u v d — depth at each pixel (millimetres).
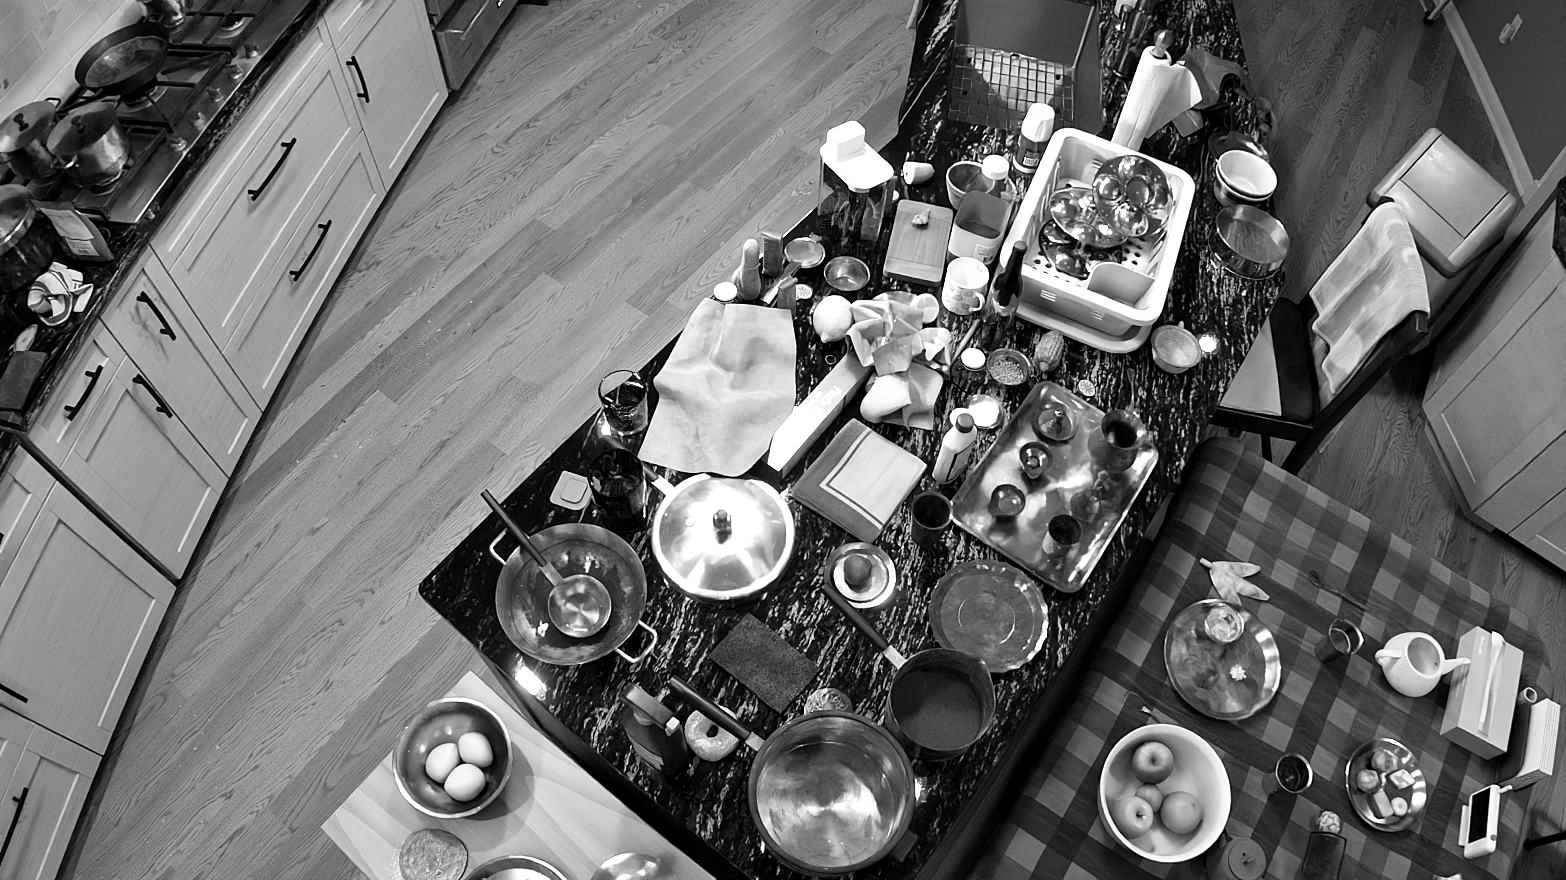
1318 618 1763
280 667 2404
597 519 1660
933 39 2408
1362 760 1606
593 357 2965
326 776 2260
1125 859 1524
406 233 3227
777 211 3311
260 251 2540
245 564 2556
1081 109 2595
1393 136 3746
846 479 1701
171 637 2426
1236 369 1874
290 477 2710
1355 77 3960
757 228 3265
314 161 2709
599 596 1564
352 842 1386
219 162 2270
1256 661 1713
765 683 1508
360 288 3094
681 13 3930
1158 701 1669
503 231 3236
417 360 2943
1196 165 2196
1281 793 1540
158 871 2090
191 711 2321
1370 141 3711
